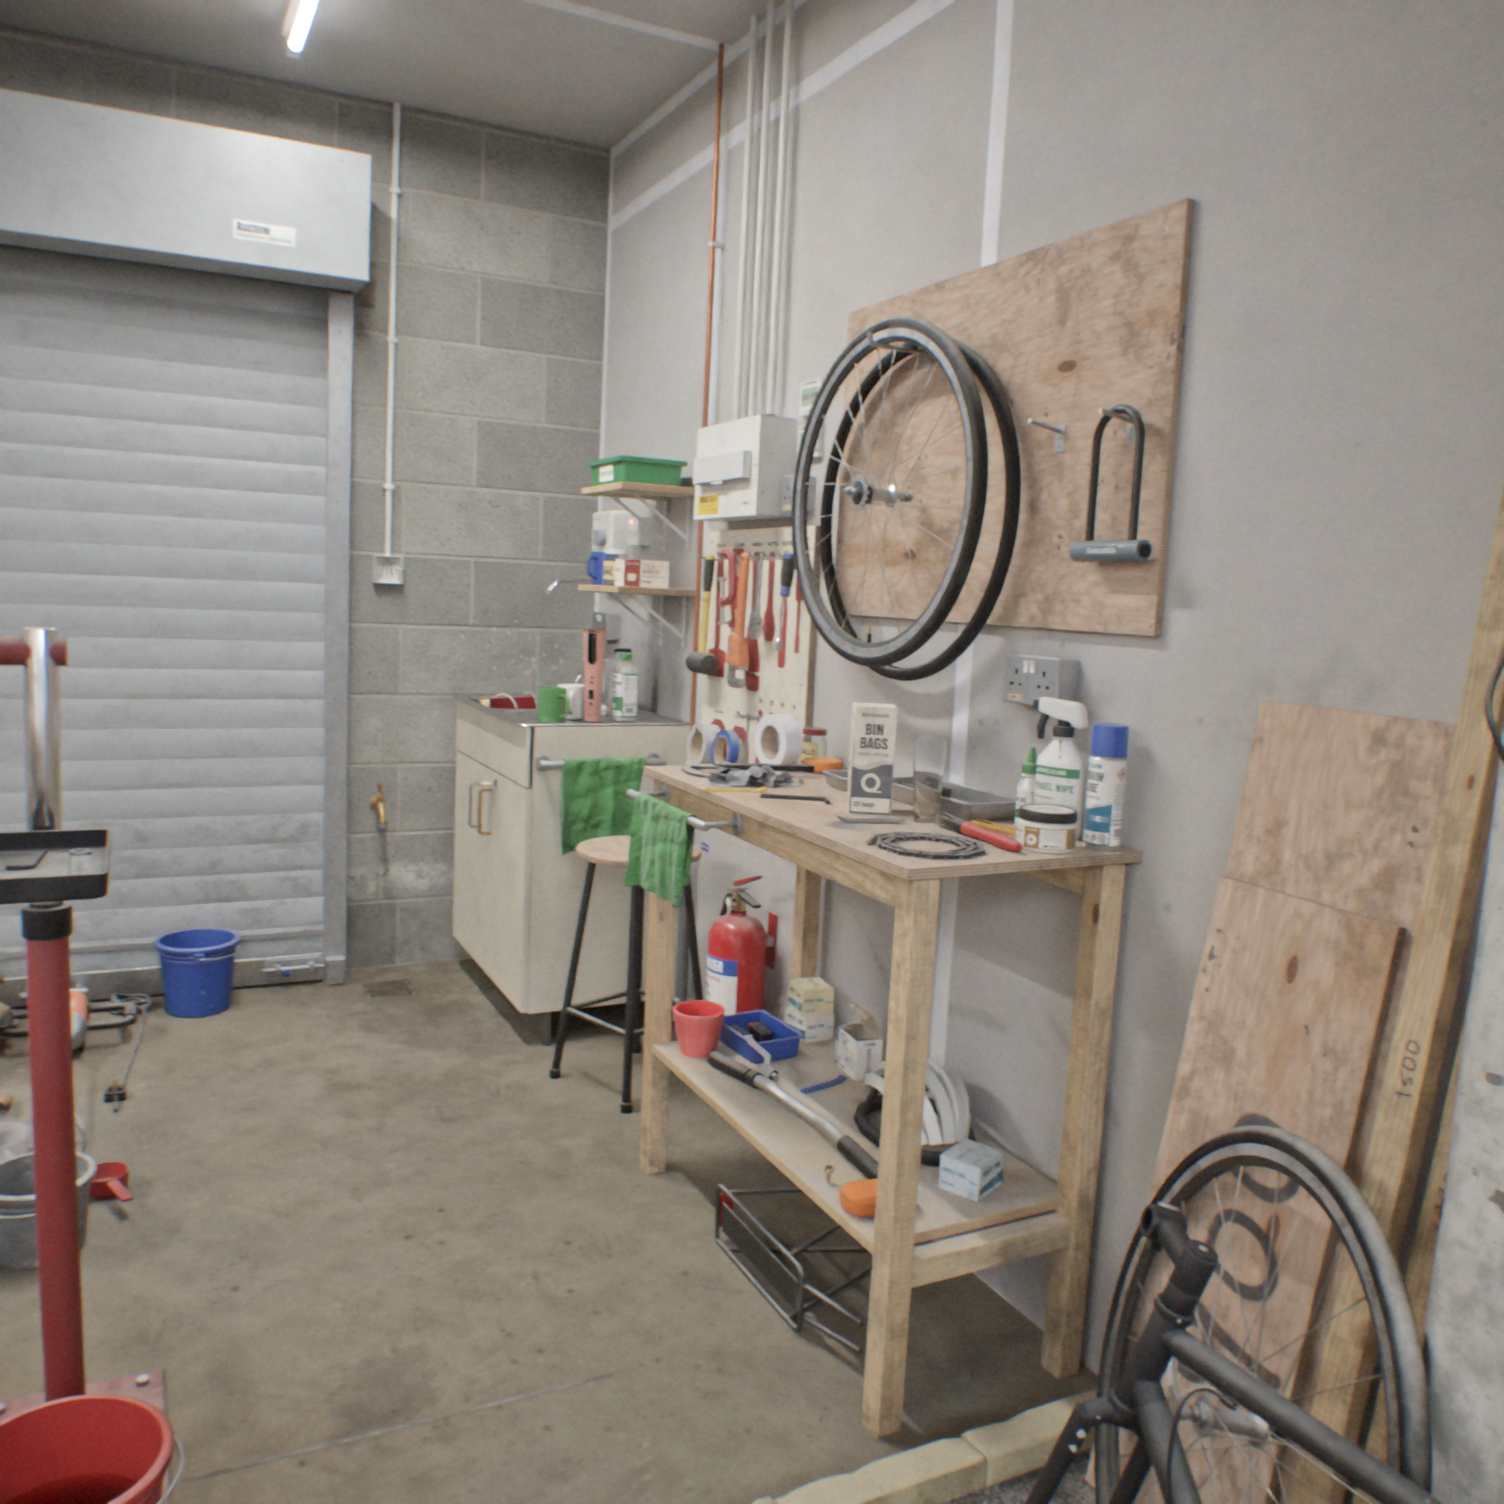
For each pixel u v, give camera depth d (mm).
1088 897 1950
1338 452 1612
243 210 3285
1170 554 1880
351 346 3644
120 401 3445
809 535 2835
